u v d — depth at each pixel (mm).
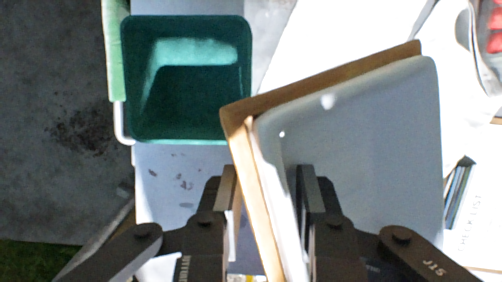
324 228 102
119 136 544
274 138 112
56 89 1344
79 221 1496
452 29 413
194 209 493
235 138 120
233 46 350
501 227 477
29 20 1279
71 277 87
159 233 102
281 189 117
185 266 83
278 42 427
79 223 1499
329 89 119
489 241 484
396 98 150
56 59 1313
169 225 501
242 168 124
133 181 1436
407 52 145
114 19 492
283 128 116
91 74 1324
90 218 1490
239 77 352
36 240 1530
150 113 347
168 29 321
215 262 84
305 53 427
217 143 314
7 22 1284
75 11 1264
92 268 90
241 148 122
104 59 1307
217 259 85
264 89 441
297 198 142
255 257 510
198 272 81
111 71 513
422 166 156
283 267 146
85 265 91
